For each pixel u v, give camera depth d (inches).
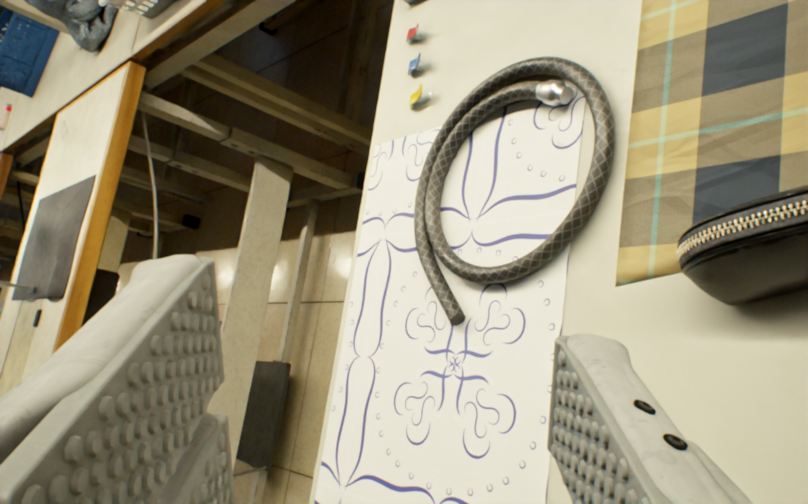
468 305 19.94
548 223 18.51
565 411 5.16
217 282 104.62
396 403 21.17
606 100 17.76
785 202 12.21
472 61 22.72
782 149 14.43
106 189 58.75
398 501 20.05
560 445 5.33
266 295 71.93
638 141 17.04
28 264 68.40
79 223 58.94
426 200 21.81
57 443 2.91
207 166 82.33
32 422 3.10
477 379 18.97
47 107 81.55
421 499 19.40
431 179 21.89
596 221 17.42
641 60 17.61
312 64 99.70
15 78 87.87
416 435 20.18
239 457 81.66
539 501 16.57
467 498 18.20
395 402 21.21
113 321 3.94
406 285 22.25
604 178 17.23
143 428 3.75
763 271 12.90
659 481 3.69
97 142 61.84
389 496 20.37
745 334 14.07
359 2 80.23
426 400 20.23
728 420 13.89
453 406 19.38
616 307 16.37
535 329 17.92
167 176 112.74
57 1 65.88
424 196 22.12
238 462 86.90
